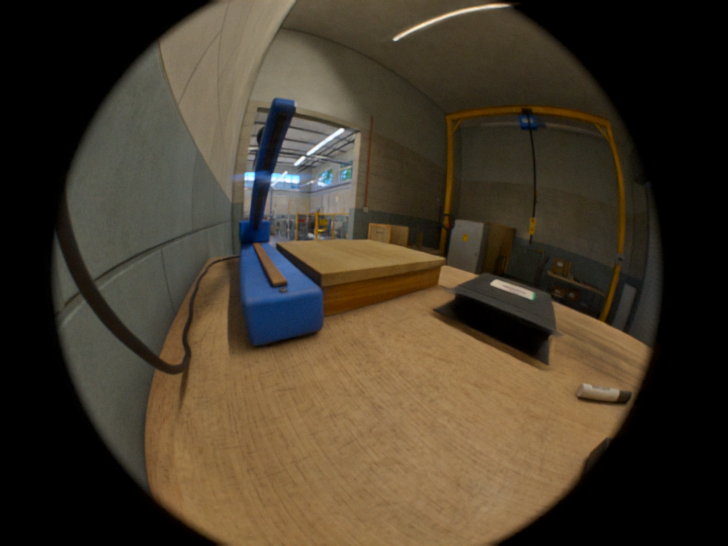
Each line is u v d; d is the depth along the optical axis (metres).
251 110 1.411
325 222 6.353
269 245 0.406
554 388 0.088
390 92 2.361
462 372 0.145
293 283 0.186
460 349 0.180
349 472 0.062
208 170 0.396
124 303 0.063
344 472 0.062
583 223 1.812
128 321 0.065
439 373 0.147
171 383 0.082
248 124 1.474
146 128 0.052
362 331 0.214
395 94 2.431
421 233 3.071
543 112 1.082
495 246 3.569
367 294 0.273
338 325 0.223
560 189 2.163
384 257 0.326
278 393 0.115
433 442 0.080
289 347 0.172
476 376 0.137
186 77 0.065
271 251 0.339
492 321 0.238
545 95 0.981
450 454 0.068
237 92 0.499
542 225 2.787
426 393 0.125
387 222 3.186
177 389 0.081
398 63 1.906
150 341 0.094
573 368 0.097
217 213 0.680
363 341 0.195
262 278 0.192
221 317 0.199
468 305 0.296
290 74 1.423
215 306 0.221
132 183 0.064
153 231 0.124
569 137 1.395
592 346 0.112
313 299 0.177
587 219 1.691
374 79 2.094
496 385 0.120
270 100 1.479
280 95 1.515
